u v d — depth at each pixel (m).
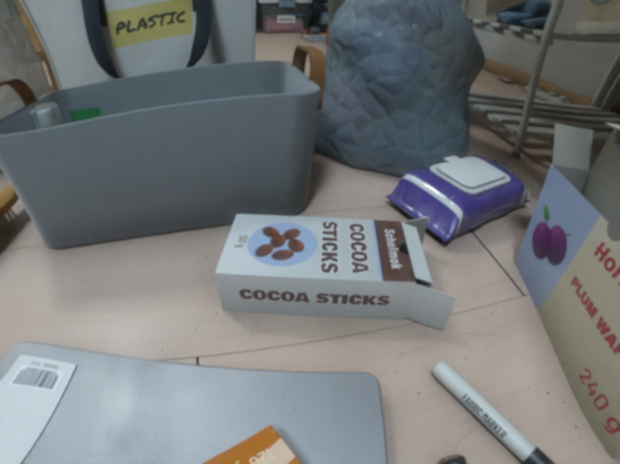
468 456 0.206
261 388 0.236
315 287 0.289
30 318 0.286
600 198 0.279
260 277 0.285
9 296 0.306
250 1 0.525
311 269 0.291
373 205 0.456
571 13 1.031
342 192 0.479
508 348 0.279
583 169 0.295
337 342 0.289
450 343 0.287
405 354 0.279
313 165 0.541
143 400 0.220
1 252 0.359
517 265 0.364
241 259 0.299
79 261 0.355
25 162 0.291
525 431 0.217
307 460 0.195
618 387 0.197
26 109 0.353
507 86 1.247
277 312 0.310
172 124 0.317
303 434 0.210
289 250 0.309
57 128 0.282
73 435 0.192
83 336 0.277
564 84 1.108
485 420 0.218
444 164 0.436
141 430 0.202
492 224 0.432
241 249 0.309
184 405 0.221
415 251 0.313
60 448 0.185
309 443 0.205
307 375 0.246
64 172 0.312
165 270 0.351
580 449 0.204
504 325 0.300
